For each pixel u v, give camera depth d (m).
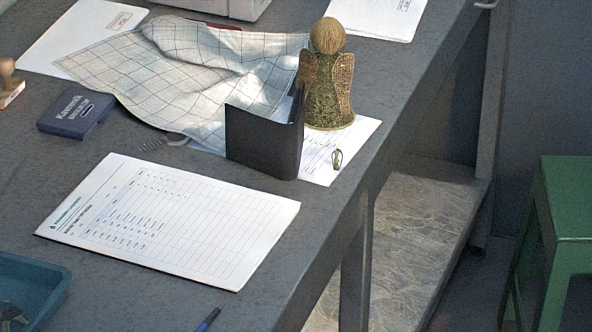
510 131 3.464
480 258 3.540
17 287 2.008
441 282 3.120
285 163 2.196
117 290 2.011
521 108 3.423
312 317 3.023
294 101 2.224
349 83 2.296
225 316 1.971
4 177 2.213
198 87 2.407
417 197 3.353
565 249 2.876
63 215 2.134
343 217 2.171
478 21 3.346
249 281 2.029
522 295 3.323
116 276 2.034
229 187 2.194
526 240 3.224
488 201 3.443
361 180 2.225
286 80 2.396
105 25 2.562
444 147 3.549
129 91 2.396
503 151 3.499
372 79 2.445
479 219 3.477
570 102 3.372
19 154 2.261
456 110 3.485
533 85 3.382
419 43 2.538
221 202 2.164
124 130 2.316
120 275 2.036
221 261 2.056
